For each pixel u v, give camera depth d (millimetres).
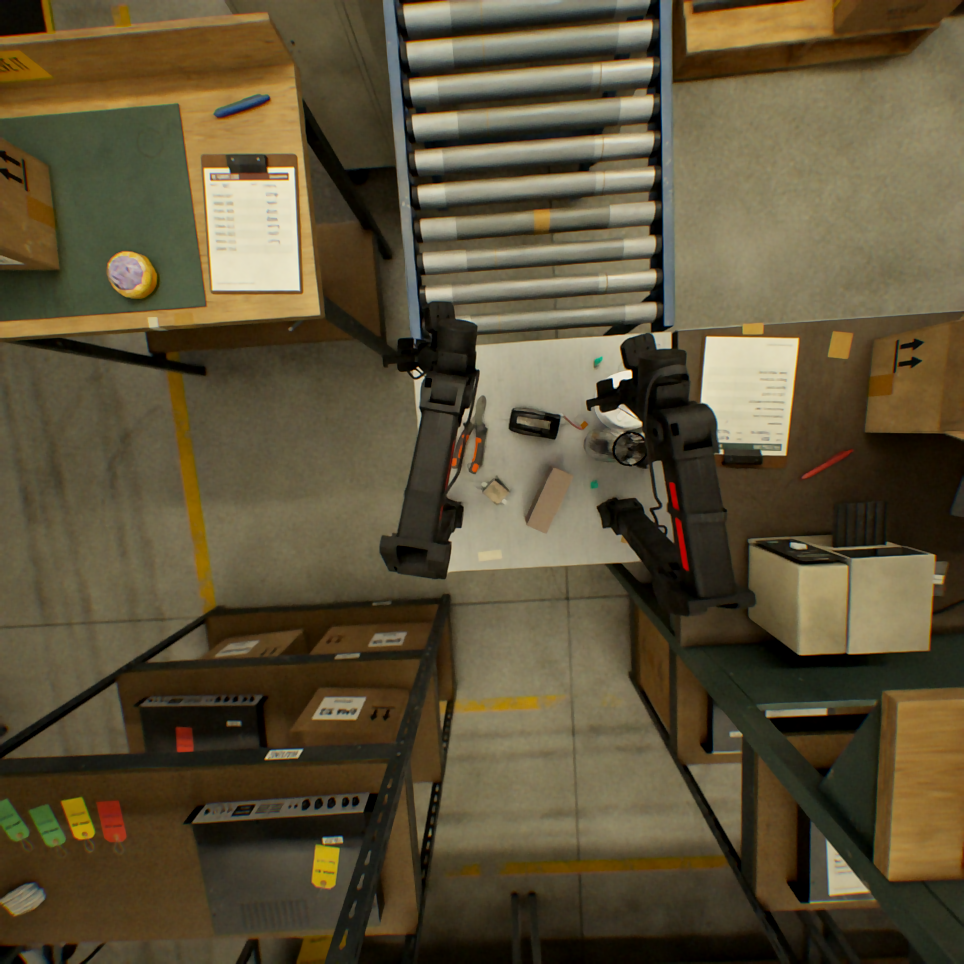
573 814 1974
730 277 1674
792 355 856
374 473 1800
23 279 892
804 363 861
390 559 490
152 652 1488
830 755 920
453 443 522
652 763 1934
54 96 850
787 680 800
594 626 1861
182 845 960
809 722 952
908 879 451
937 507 890
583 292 868
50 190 865
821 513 897
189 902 978
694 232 1657
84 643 1924
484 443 897
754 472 890
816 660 858
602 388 649
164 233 874
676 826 1969
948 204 1625
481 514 916
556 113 819
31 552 1877
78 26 1617
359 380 1754
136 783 943
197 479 1820
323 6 956
